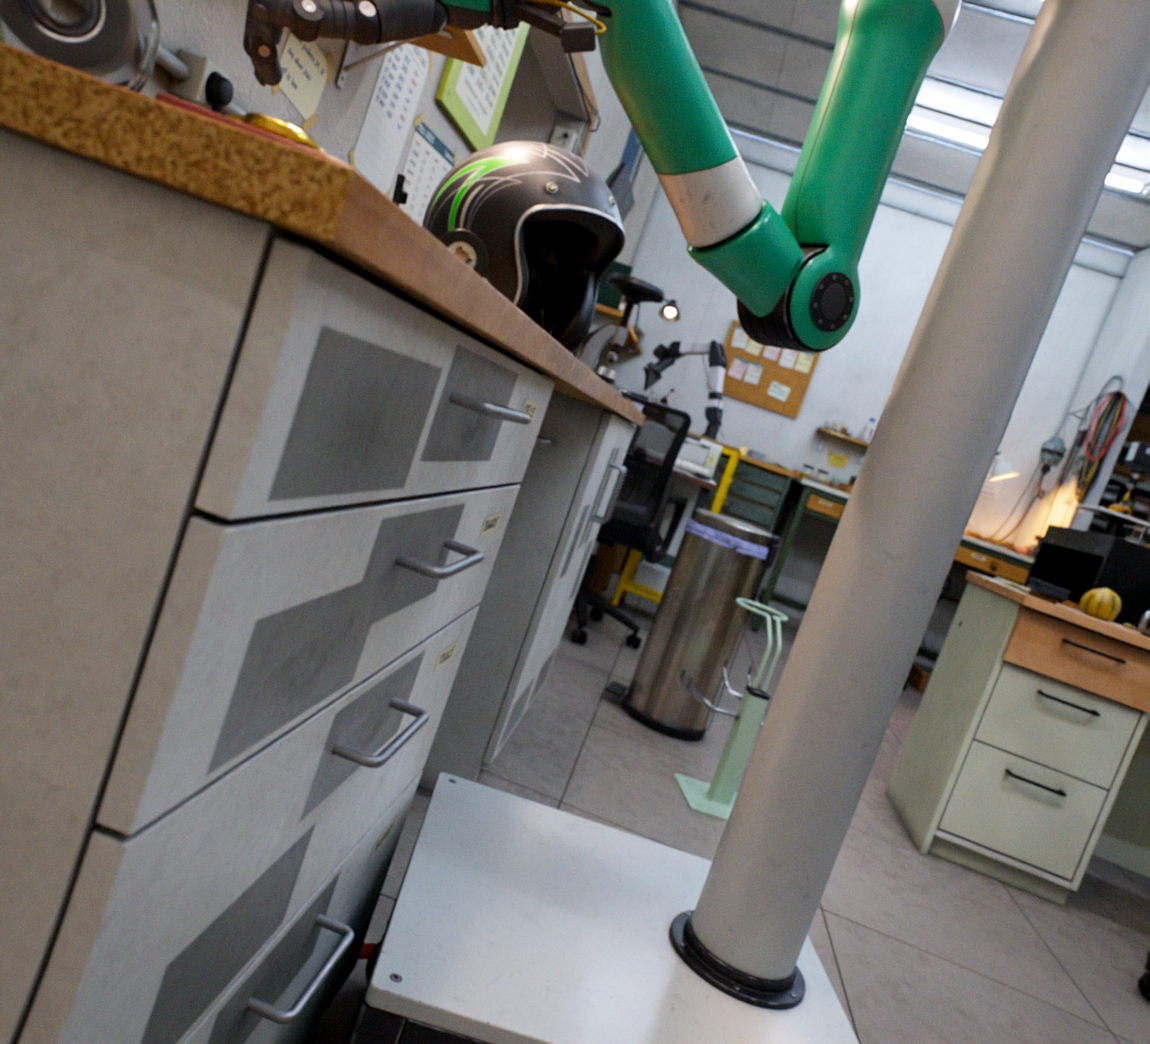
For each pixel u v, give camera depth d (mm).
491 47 2205
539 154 1181
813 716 955
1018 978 1996
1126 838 2904
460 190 1185
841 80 912
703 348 4473
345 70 1607
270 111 1446
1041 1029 1816
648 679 2798
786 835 961
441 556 806
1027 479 5608
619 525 3565
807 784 955
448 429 686
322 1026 1152
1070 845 2505
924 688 5174
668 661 2763
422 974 823
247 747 518
